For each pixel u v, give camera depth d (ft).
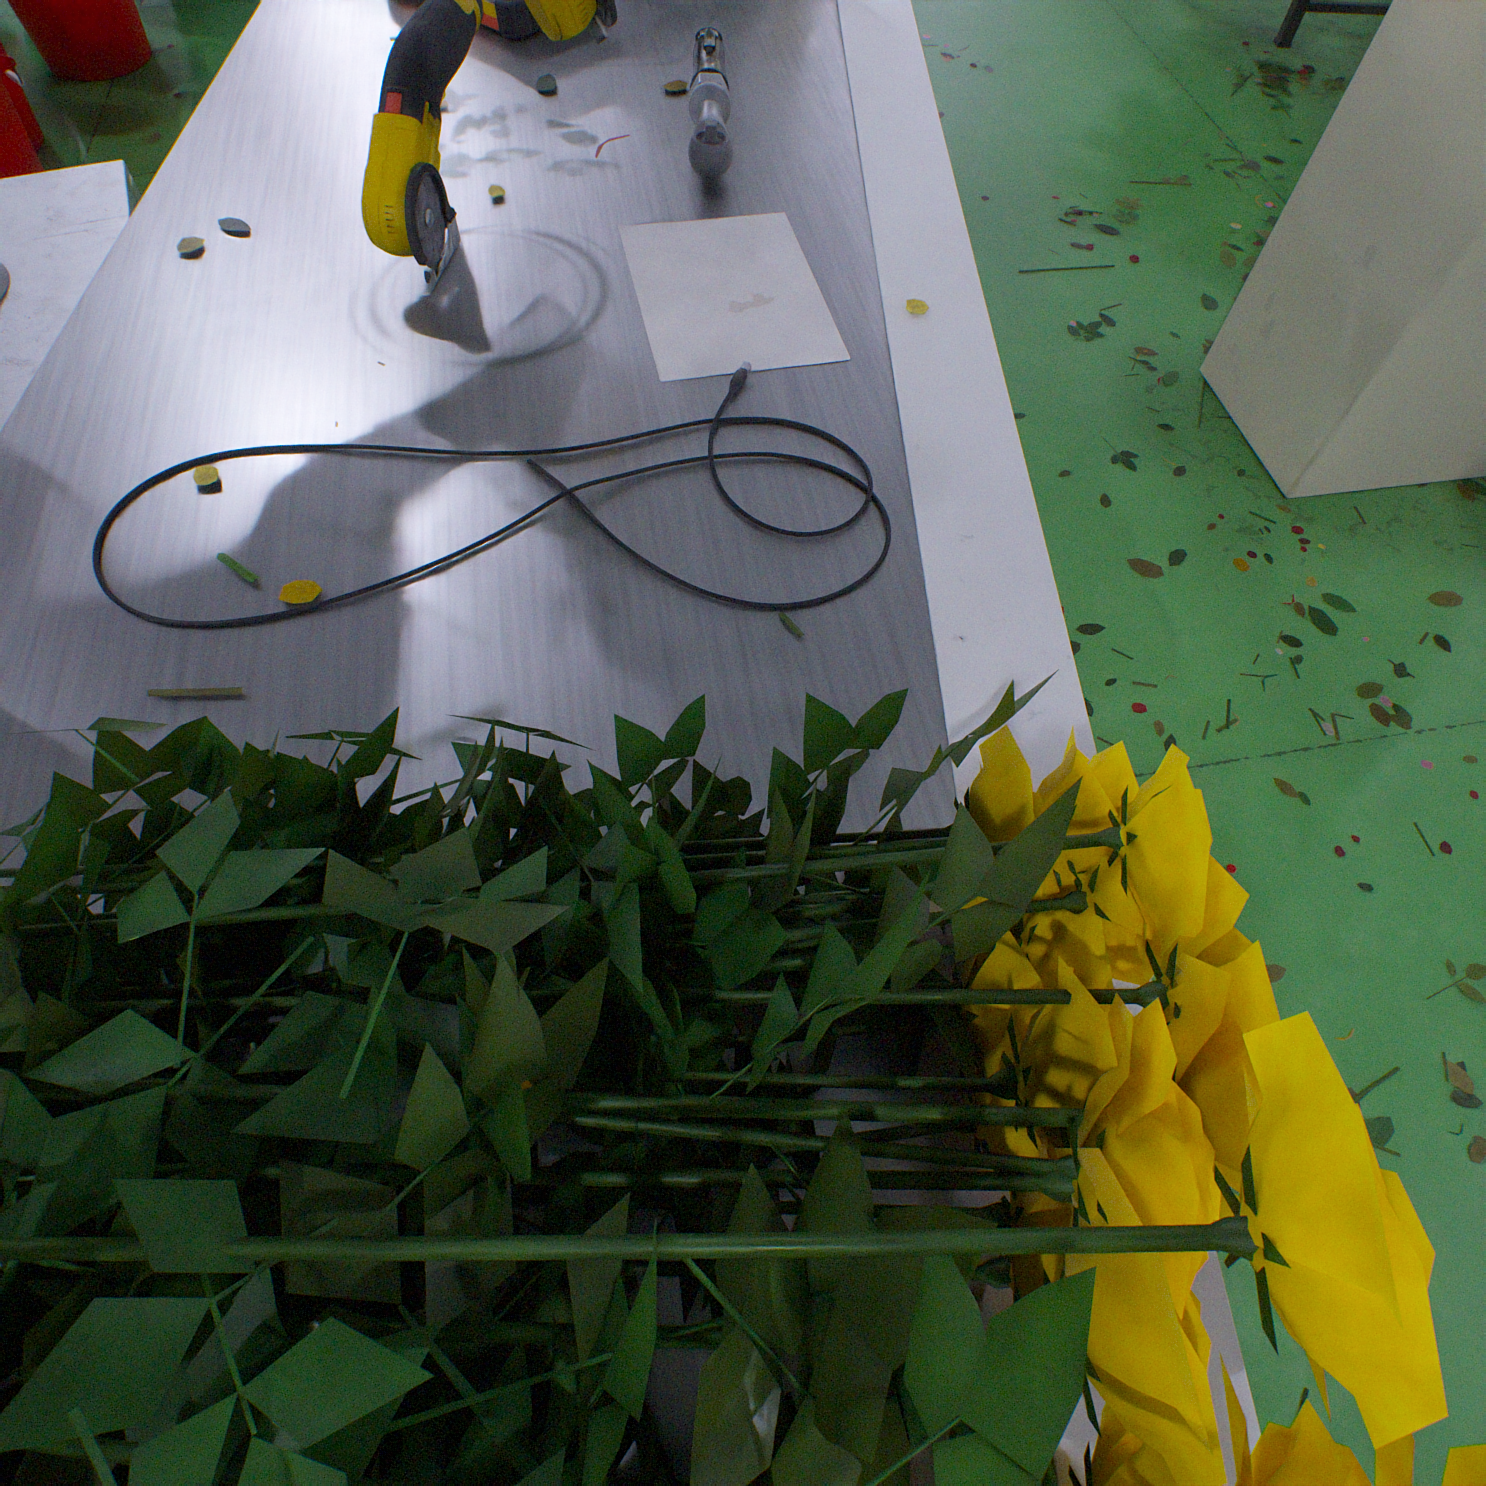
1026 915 1.341
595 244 2.556
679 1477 1.161
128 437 2.095
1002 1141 1.203
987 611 1.910
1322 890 4.659
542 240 2.557
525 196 2.670
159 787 1.436
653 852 1.124
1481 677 5.410
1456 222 4.649
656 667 1.813
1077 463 6.231
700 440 2.155
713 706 1.771
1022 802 1.213
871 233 2.634
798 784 1.310
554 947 1.098
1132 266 7.483
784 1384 1.216
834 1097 1.408
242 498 2.008
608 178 2.737
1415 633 5.566
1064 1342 0.602
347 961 1.102
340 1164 0.956
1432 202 4.761
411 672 1.786
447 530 1.980
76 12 7.966
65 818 1.062
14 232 3.220
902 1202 1.336
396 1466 0.908
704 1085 1.257
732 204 2.686
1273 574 5.773
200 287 2.393
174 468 2.036
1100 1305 0.840
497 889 0.919
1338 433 5.625
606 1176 0.982
